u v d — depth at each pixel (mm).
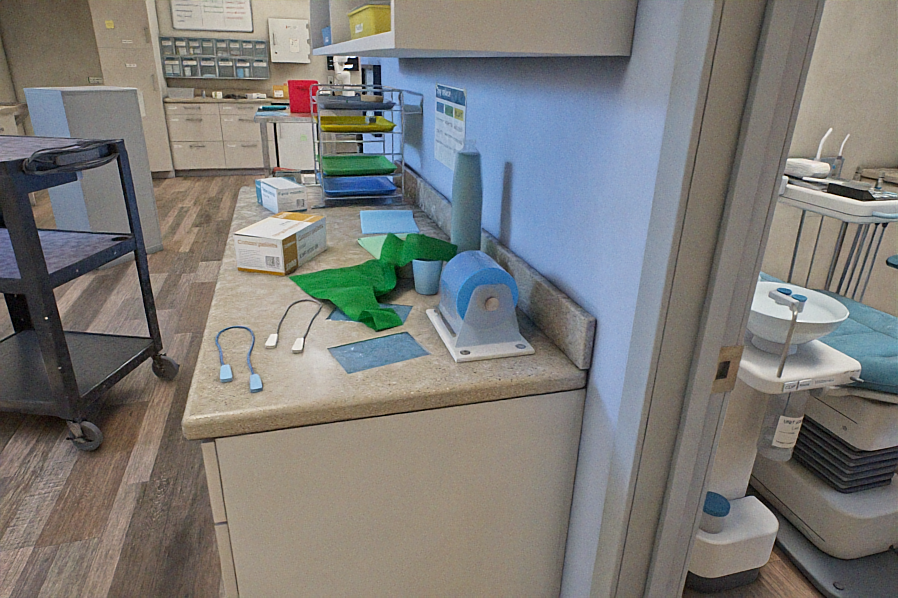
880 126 2972
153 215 4251
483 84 1320
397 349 986
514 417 939
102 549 1716
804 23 637
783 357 1257
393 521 950
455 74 1517
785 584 1660
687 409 796
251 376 868
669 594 961
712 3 602
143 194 4143
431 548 996
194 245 4501
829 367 1325
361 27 1174
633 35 759
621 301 838
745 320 778
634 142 776
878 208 1793
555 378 926
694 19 629
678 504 863
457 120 1527
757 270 751
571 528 1061
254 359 940
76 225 3858
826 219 3105
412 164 2104
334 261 1409
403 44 683
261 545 896
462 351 960
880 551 1730
